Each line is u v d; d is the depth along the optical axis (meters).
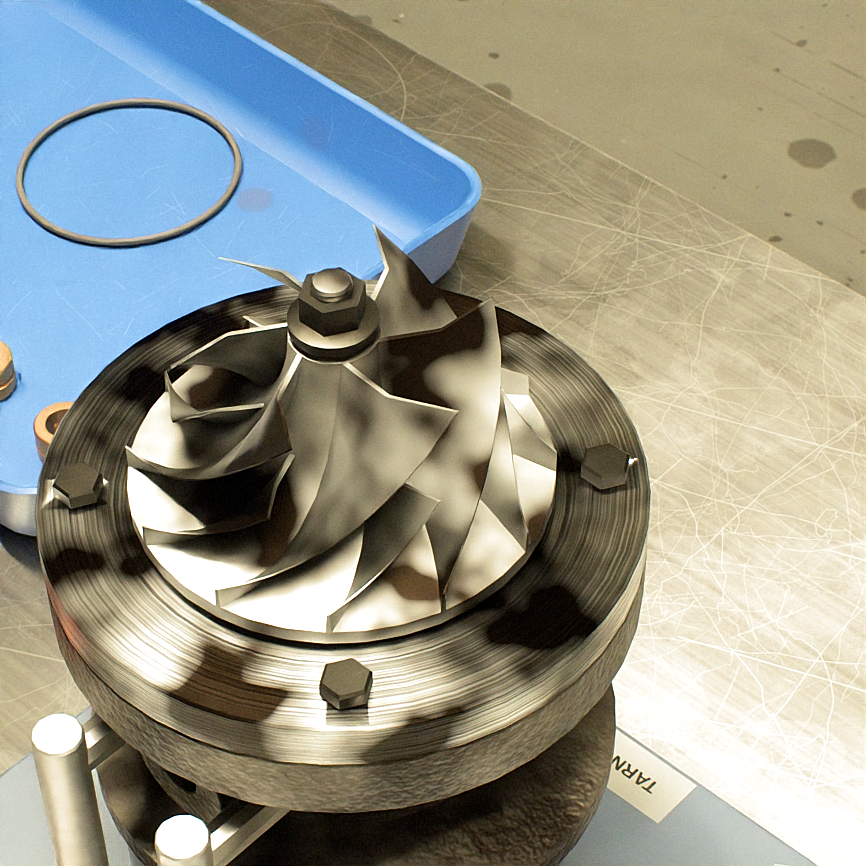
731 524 0.622
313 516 0.415
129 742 0.429
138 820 0.468
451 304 0.471
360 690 0.401
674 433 0.645
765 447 0.640
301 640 0.412
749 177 2.127
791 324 0.672
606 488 0.436
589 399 0.451
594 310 0.680
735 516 0.624
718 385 0.657
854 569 0.609
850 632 0.595
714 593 0.606
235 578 0.418
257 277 0.691
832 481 0.630
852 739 0.572
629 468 0.439
